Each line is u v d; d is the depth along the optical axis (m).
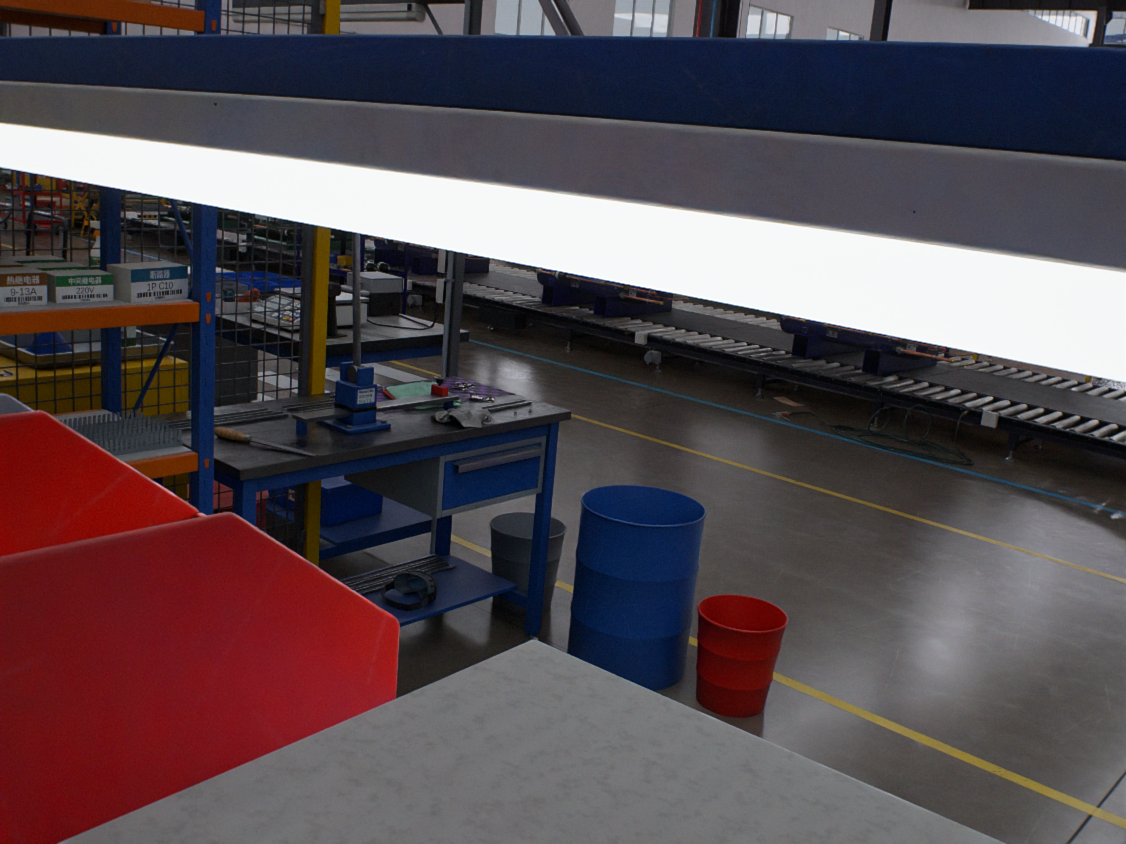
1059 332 0.303
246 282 4.610
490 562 4.412
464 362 8.148
